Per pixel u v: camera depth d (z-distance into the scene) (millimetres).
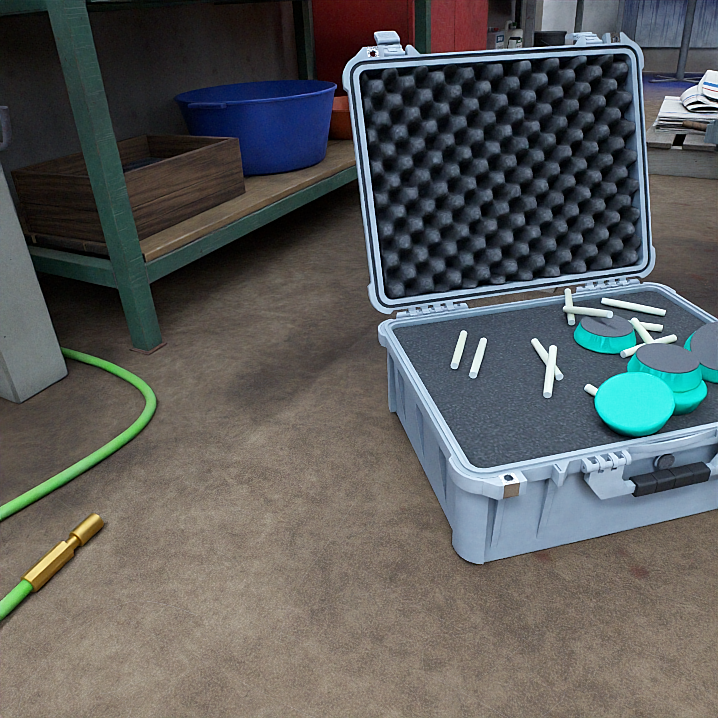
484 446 724
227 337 1327
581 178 1061
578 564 755
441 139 991
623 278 1081
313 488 900
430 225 1029
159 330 1293
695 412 758
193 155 1393
